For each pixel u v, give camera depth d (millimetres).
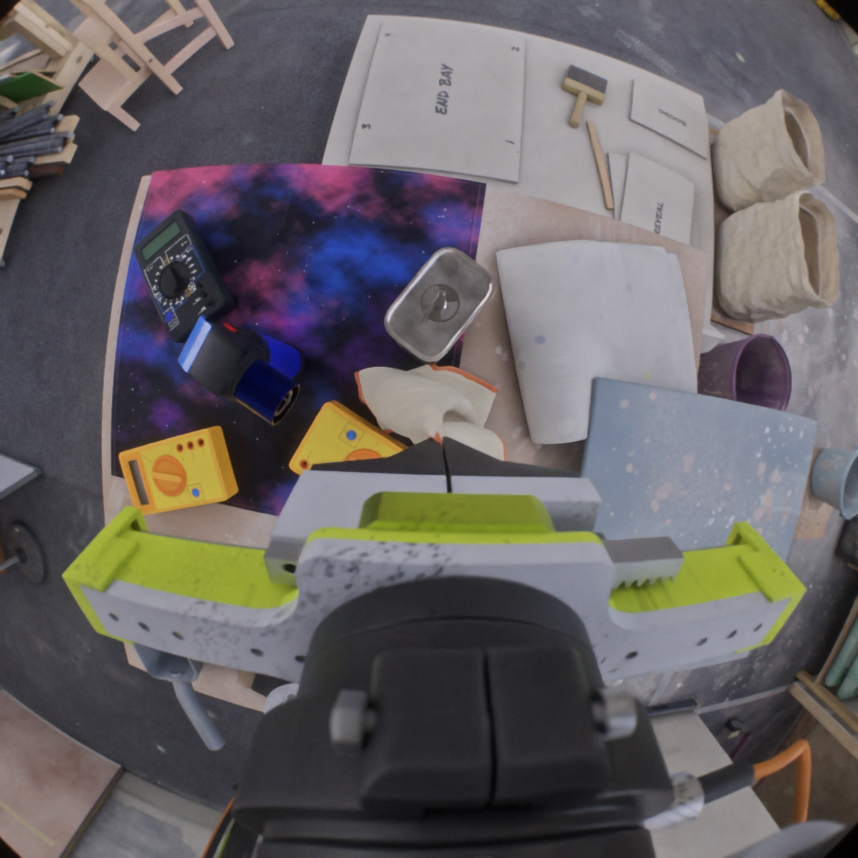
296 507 89
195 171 339
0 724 1148
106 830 984
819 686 1159
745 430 337
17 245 1062
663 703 1326
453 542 65
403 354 367
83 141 1008
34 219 1049
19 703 1411
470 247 354
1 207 877
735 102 980
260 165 340
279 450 379
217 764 1394
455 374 364
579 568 60
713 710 1349
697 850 589
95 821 1000
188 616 69
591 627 67
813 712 1106
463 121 925
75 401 1156
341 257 355
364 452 348
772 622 72
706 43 933
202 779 1423
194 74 987
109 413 375
